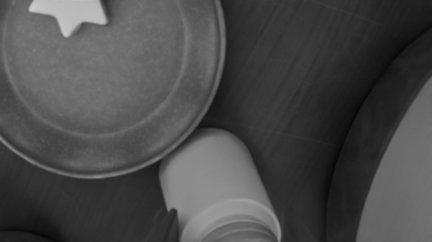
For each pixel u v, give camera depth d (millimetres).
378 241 172
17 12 185
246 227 136
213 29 192
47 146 199
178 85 210
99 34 197
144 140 209
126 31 199
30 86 198
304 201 251
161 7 198
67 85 201
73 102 204
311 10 215
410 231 148
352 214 196
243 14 210
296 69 224
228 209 148
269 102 227
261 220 150
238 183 162
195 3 193
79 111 206
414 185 154
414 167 157
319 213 257
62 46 195
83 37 196
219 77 193
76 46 196
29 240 213
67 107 204
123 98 208
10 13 184
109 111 209
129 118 212
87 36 196
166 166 209
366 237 184
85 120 208
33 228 226
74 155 203
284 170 242
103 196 227
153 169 227
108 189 226
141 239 240
